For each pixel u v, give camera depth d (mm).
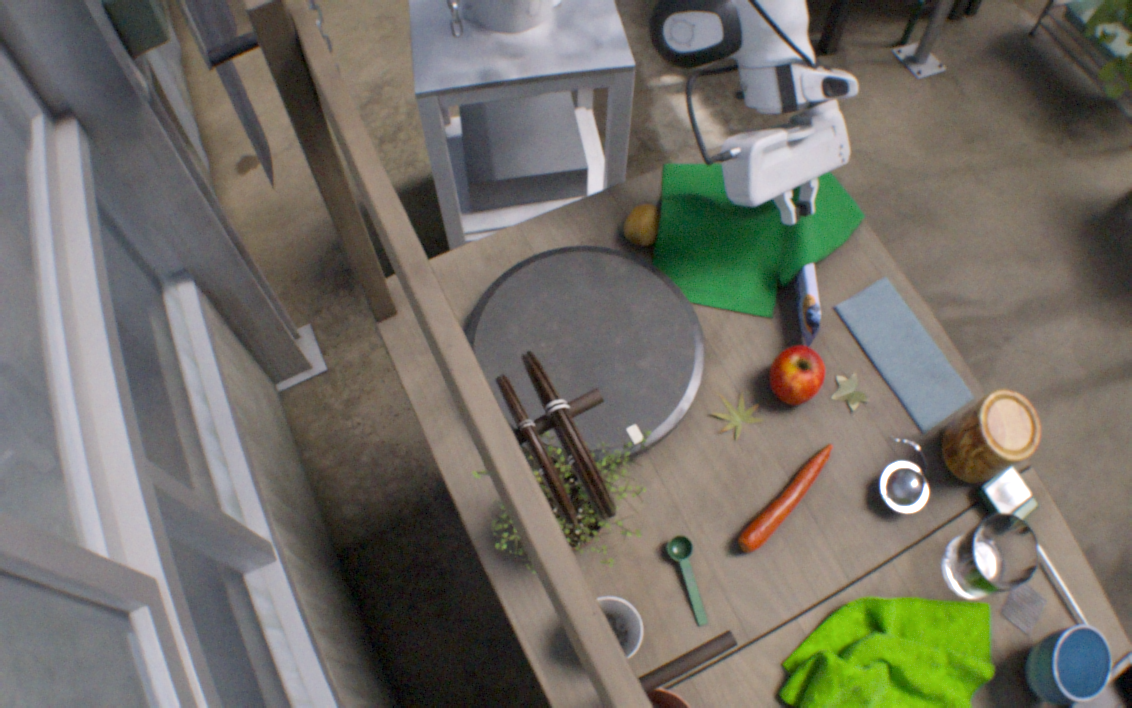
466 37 1336
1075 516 1643
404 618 1595
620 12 2321
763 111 838
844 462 886
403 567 1639
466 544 1659
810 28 2298
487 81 1288
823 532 853
